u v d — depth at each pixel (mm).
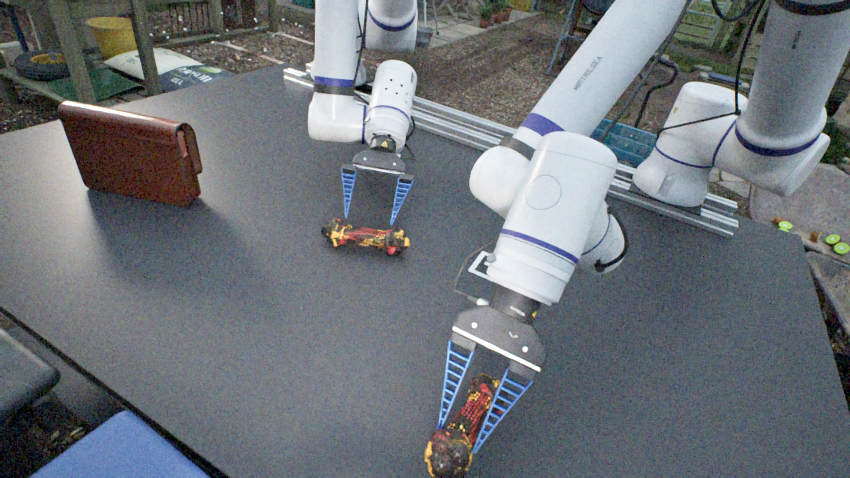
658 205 1280
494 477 620
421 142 1445
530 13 8404
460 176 1299
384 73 1056
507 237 543
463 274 954
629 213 1263
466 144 1472
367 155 1015
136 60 3233
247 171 1162
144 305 773
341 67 1091
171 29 4593
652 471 659
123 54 3296
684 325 922
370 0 1446
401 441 643
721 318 956
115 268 832
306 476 588
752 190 2248
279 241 957
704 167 1192
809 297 1060
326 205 1089
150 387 656
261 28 4939
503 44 6108
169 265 857
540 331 853
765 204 2463
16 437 416
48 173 1037
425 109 1630
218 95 1520
